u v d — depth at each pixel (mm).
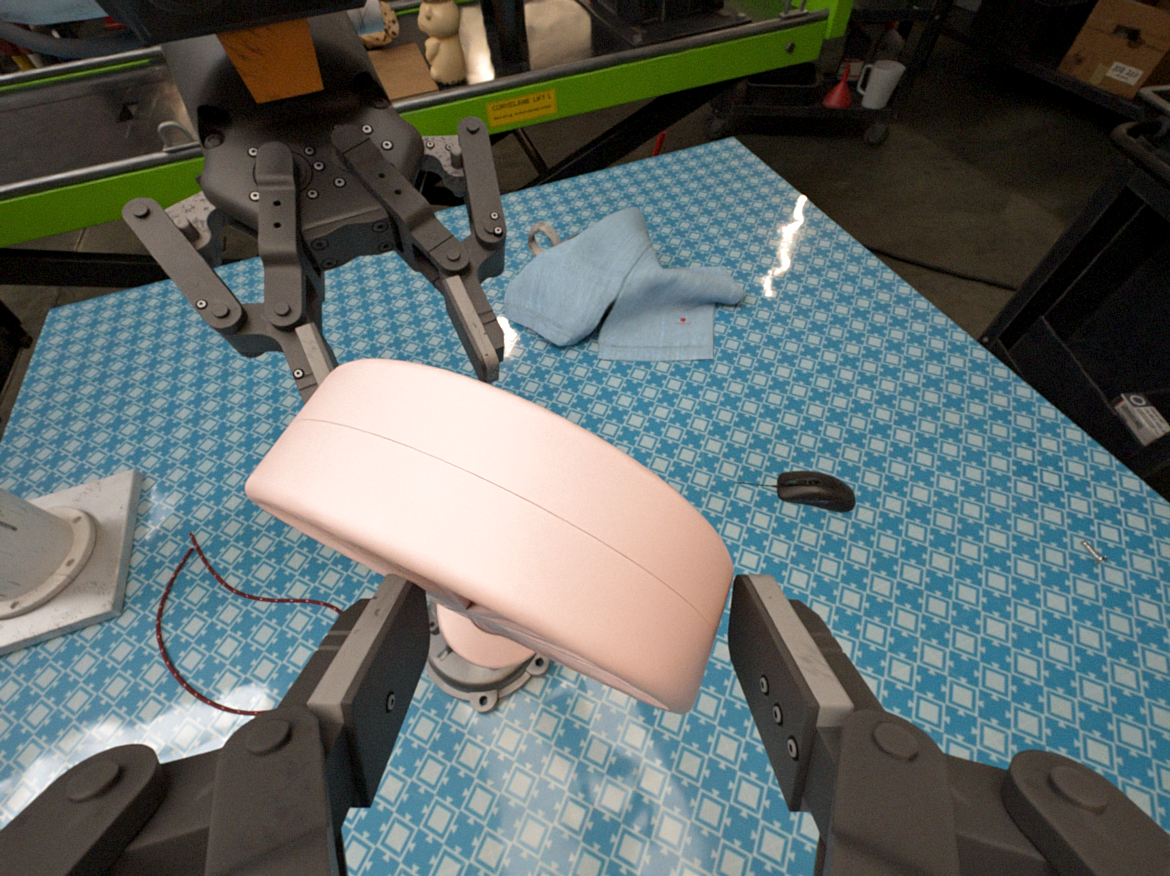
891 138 2429
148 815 64
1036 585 492
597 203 914
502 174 2468
